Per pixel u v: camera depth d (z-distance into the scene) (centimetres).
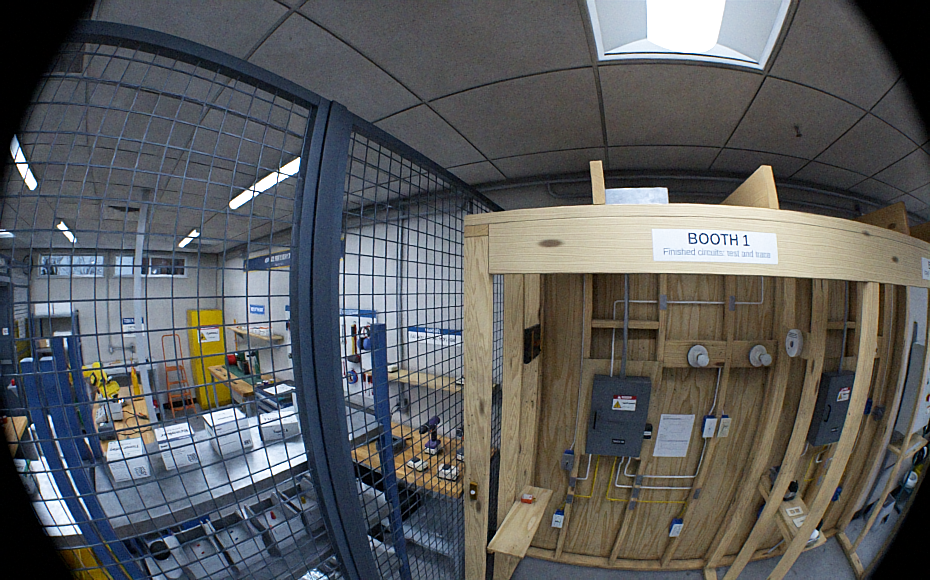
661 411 142.3
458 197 196.7
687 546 124.0
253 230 278.8
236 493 40.5
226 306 388.7
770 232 56.4
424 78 80.9
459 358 199.0
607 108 92.1
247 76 36.3
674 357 132.9
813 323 71.8
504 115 105.3
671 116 87.0
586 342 153.8
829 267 45.2
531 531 109.5
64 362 19.1
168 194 128.9
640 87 74.8
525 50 66.6
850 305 78.0
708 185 128.1
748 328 119.4
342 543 57.8
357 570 59.3
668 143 108.7
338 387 63.9
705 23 37.9
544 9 49.3
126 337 246.8
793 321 96.6
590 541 156.4
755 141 81.6
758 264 59.0
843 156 50.5
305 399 55.3
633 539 143.1
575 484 159.1
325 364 59.8
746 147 89.4
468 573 102.5
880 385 54.1
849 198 71.8
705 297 131.7
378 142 75.7
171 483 32.8
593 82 77.9
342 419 64.3
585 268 82.5
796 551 35.7
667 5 38.3
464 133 121.1
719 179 121.9
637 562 136.6
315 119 53.7
